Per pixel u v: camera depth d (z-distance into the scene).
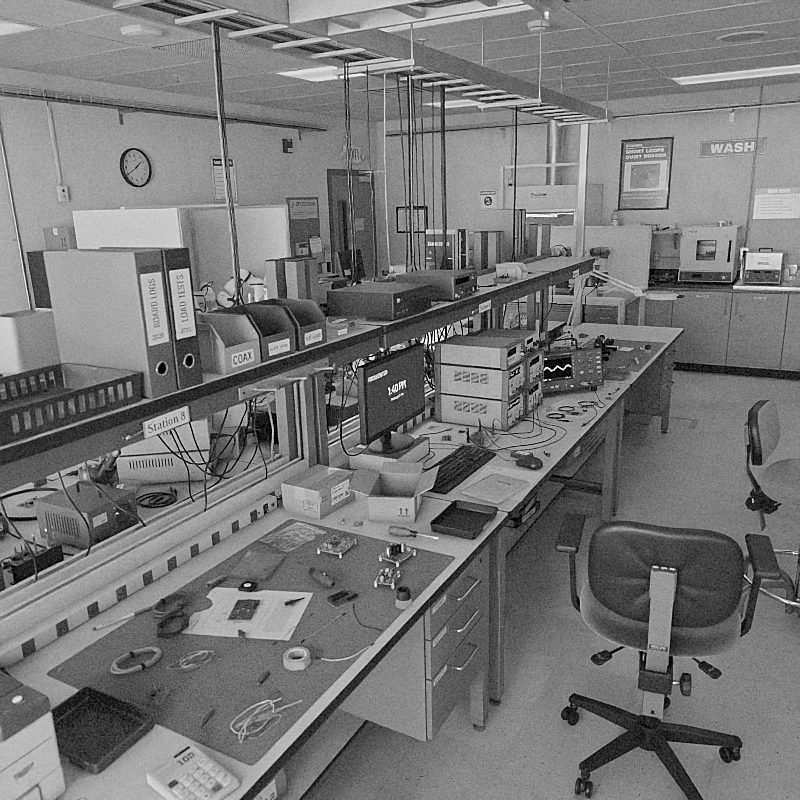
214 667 1.628
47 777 1.256
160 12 2.111
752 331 7.055
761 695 2.696
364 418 2.593
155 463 2.675
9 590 1.809
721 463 4.969
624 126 7.748
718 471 4.830
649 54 5.221
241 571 2.046
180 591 1.925
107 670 1.630
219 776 1.301
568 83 6.466
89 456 1.473
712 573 1.965
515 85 3.796
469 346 3.177
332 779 2.363
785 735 2.499
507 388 3.134
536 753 2.447
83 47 4.439
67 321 1.661
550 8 2.007
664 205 7.745
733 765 2.375
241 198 7.155
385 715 2.188
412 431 3.232
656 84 6.714
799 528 3.996
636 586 2.047
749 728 2.535
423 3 2.114
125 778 1.325
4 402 1.567
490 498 2.460
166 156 6.284
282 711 1.479
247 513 2.330
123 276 1.539
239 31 2.326
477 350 3.162
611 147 7.863
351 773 2.385
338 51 2.675
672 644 2.078
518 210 4.712
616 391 3.779
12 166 5.106
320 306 2.837
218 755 1.372
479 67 3.388
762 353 7.061
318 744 2.239
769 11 4.073
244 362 1.859
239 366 1.842
